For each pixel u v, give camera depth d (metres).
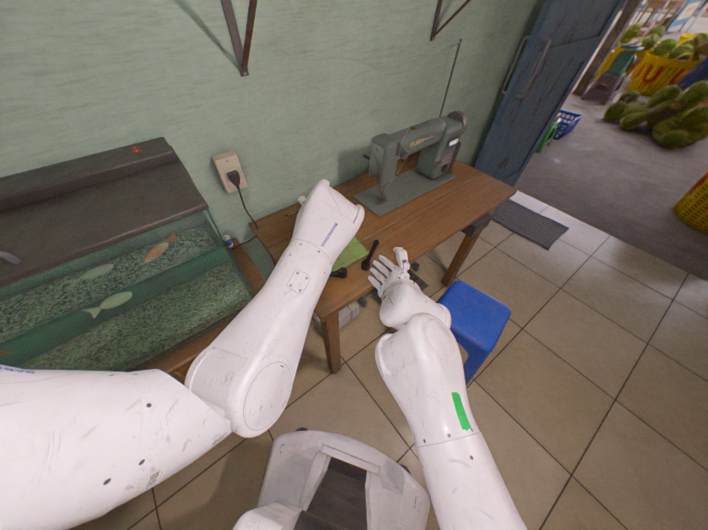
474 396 1.285
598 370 1.364
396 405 1.261
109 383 0.173
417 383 0.301
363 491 0.582
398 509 0.749
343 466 0.685
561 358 1.406
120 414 0.163
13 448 0.121
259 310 0.304
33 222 0.462
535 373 1.355
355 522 0.420
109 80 0.554
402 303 0.371
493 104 1.558
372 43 0.858
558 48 1.376
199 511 1.021
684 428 1.193
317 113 0.896
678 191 2.410
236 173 0.800
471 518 0.230
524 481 1.075
